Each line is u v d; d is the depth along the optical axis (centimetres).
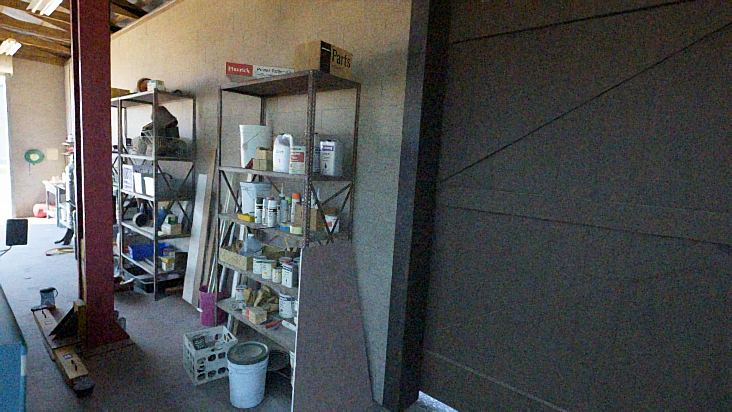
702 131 174.9
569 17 205.7
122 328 338.7
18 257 566.8
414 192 244.5
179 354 324.8
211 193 417.7
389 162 258.5
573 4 204.1
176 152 445.2
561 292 216.3
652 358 191.4
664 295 187.0
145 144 471.7
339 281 265.0
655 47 183.0
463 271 259.2
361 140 274.6
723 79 169.4
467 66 250.3
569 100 208.9
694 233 175.6
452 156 260.7
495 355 246.7
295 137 325.2
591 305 208.5
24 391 152.6
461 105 254.4
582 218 206.1
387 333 265.4
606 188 201.2
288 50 325.9
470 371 255.1
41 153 863.5
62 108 894.7
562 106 211.4
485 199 242.4
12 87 825.6
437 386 277.5
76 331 319.8
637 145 191.4
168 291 456.1
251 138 312.9
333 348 252.2
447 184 264.2
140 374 292.6
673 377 186.1
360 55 271.4
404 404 268.2
